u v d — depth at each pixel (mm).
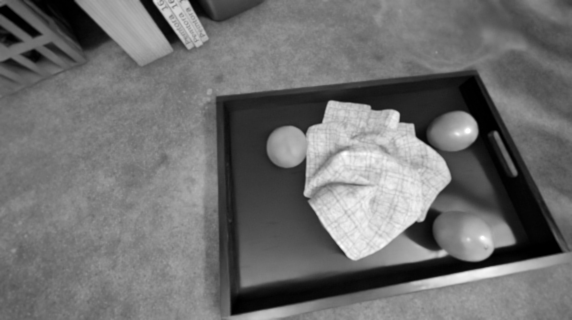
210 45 483
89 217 353
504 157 395
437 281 298
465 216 309
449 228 309
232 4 484
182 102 432
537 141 432
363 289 296
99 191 368
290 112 426
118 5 350
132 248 340
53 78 439
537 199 343
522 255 334
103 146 395
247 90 447
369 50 496
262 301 308
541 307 334
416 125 427
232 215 349
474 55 503
